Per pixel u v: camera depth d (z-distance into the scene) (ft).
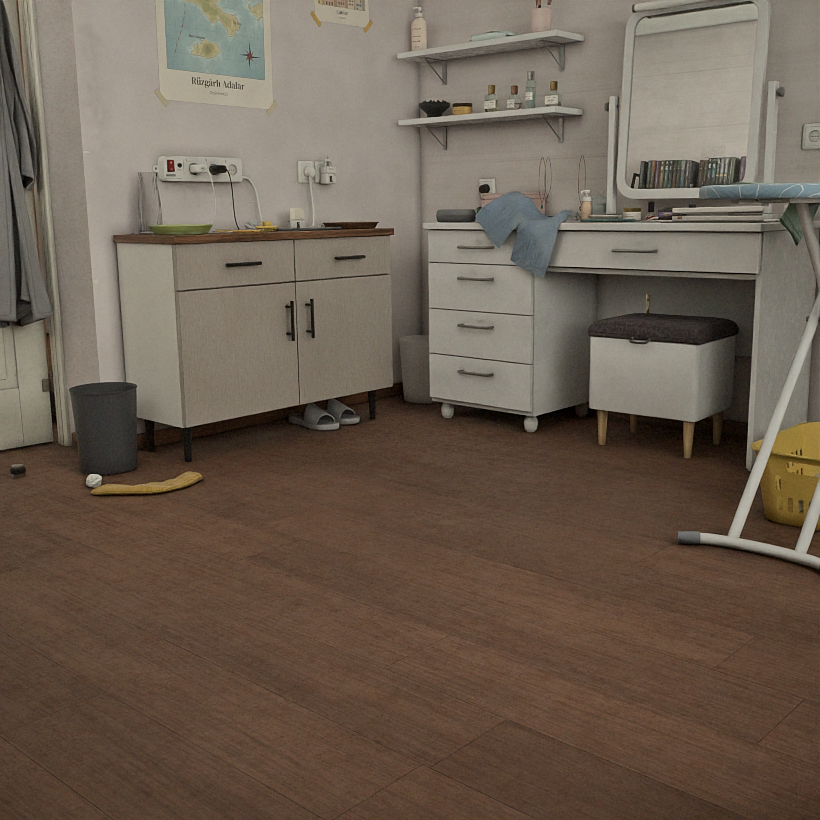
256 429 12.566
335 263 11.978
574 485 9.882
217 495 9.691
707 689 5.704
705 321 10.901
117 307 11.188
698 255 10.212
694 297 11.849
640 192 11.627
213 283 10.702
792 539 8.221
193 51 11.505
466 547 8.126
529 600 7.020
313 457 11.120
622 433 12.096
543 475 10.261
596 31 12.320
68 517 9.054
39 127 11.076
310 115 12.914
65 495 9.755
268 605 6.990
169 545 8.265
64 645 6.387
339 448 11.520
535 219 11.649
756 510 9.007
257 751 5.111
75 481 10.256
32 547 8.258
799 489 8.393
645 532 8.442
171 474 10.480
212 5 11.618
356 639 6.422
